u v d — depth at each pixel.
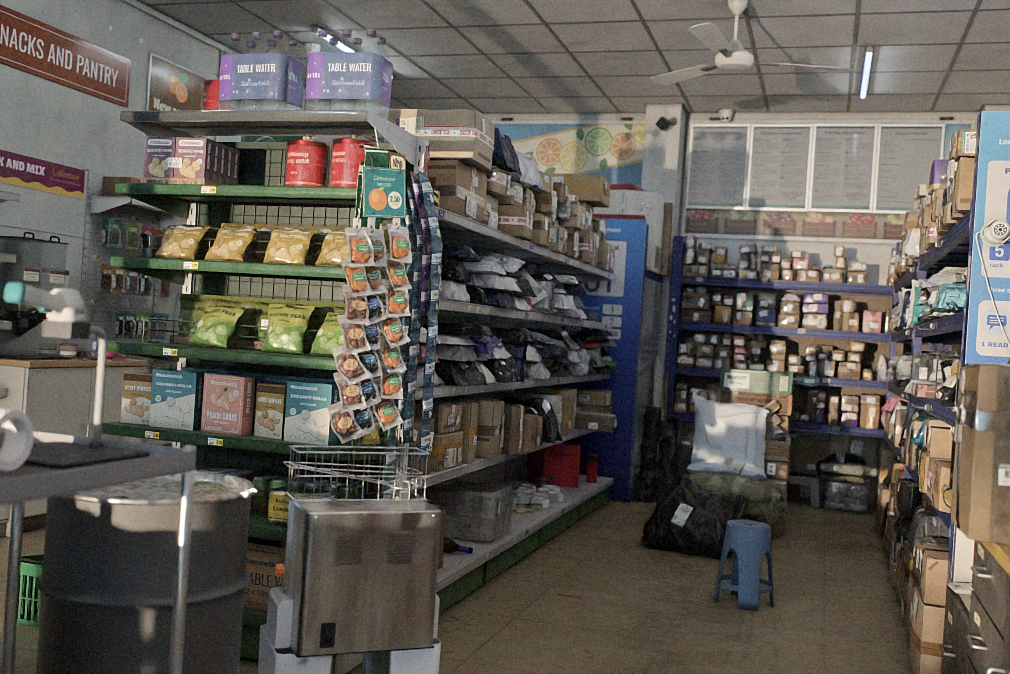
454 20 6.235
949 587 3.315
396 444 3.583
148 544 2.185
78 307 1.948
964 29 5.778
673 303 7.826
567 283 5.948
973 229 3.373
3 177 5.272
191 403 3.444
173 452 2.046
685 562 5.308
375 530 2.631
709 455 6.340
